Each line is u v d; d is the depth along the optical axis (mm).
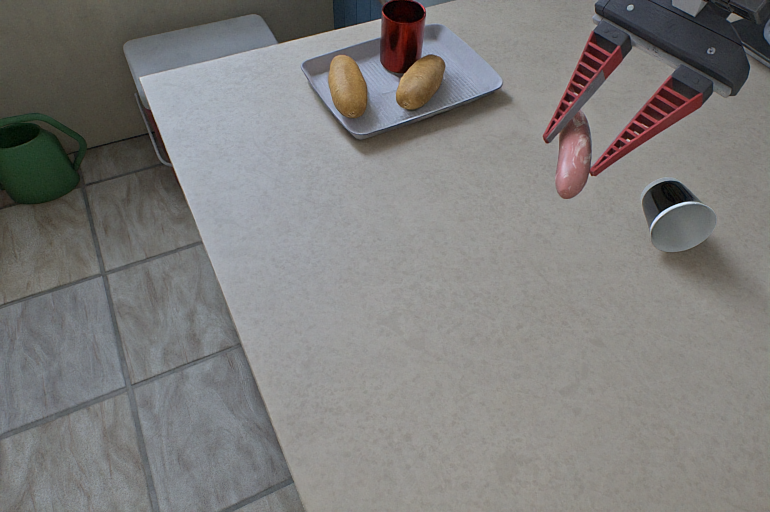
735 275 789
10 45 1633
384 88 1021
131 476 1309
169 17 1764
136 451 1343
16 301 1588
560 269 788
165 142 925
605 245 816
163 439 1362
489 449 635
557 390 679
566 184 490
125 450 1344
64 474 1309
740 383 691
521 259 797
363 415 655
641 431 652
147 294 1608
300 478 611
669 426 656
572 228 834
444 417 656
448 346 711
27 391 1428
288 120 965
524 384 683
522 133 959
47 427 1374
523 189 880
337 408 659
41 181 1744
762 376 697
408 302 749
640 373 696
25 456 1332
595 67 533
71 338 1519
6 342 1508
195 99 992
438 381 683
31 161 1687
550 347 714
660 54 501
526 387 681
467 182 886
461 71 1058
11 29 1605
